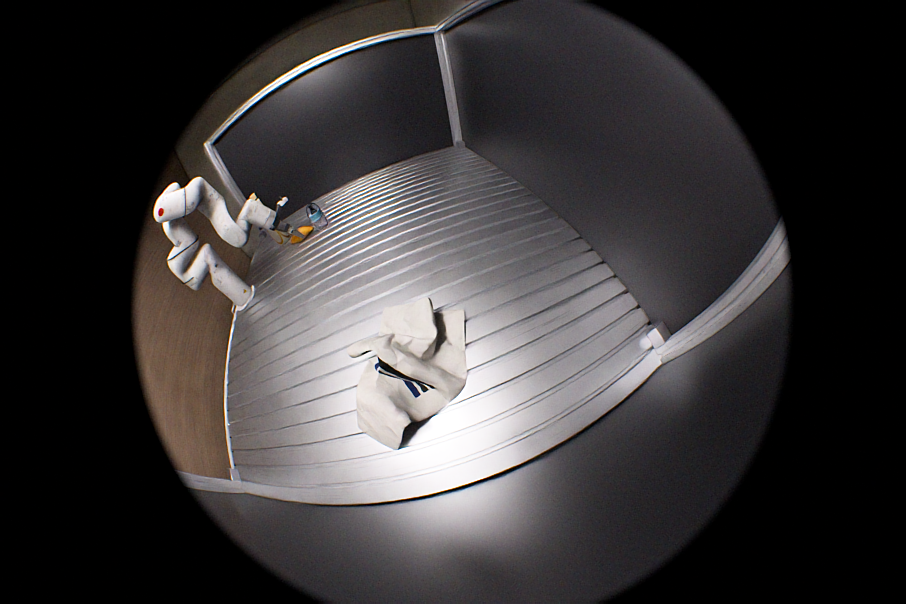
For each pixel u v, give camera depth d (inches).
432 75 22.84
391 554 3.24
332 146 27.75
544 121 15.29
